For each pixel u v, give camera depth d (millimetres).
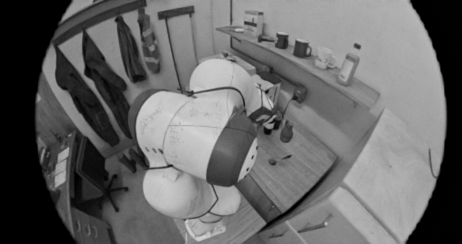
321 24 706
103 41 1061
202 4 1462
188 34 1616
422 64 335
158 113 185
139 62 1353
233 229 637
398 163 323
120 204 1378
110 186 1438
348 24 579
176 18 1409
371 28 490
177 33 1530
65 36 707
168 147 176
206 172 170
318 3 649
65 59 795
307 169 897
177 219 651
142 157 1826
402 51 405
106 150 1737
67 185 758
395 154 348
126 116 1673
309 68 698
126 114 1677
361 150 388
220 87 220
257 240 1265
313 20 733
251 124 205
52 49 653
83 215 782
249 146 180
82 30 823
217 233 612
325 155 972
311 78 941
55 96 906
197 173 181
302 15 773
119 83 1331
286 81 1147
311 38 806
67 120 1140
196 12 1490
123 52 1203
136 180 1642
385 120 463
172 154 177
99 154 1196
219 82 226
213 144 170
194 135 172
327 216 310
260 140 1059
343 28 613
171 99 200
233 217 681
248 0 1059
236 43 1477
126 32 1087
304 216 407
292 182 838
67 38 737
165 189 190
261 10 1011
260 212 1226
